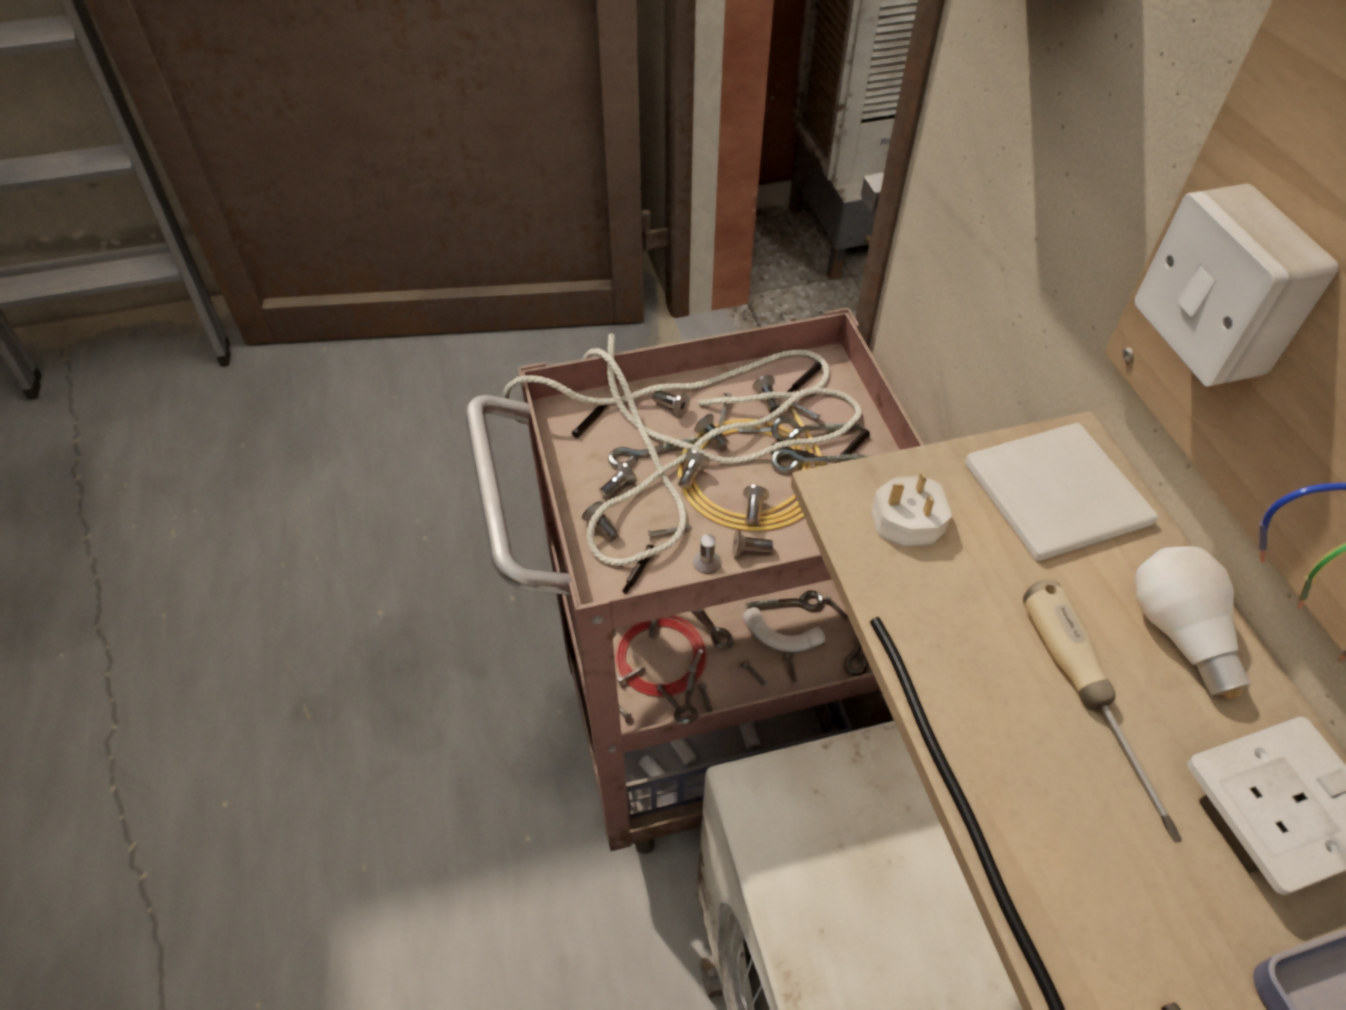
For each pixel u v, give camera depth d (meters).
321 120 1.975
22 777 1.699
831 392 1.180
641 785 1.412
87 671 1.829
